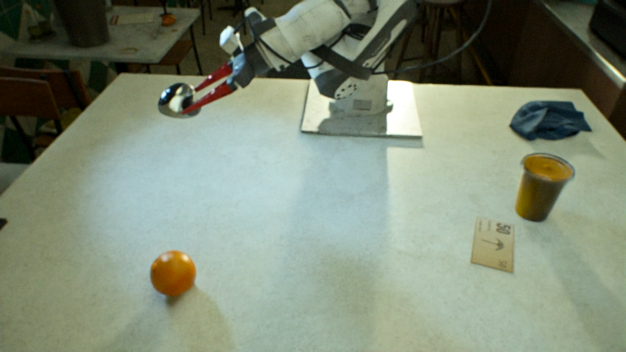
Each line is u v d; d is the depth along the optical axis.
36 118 2.468
